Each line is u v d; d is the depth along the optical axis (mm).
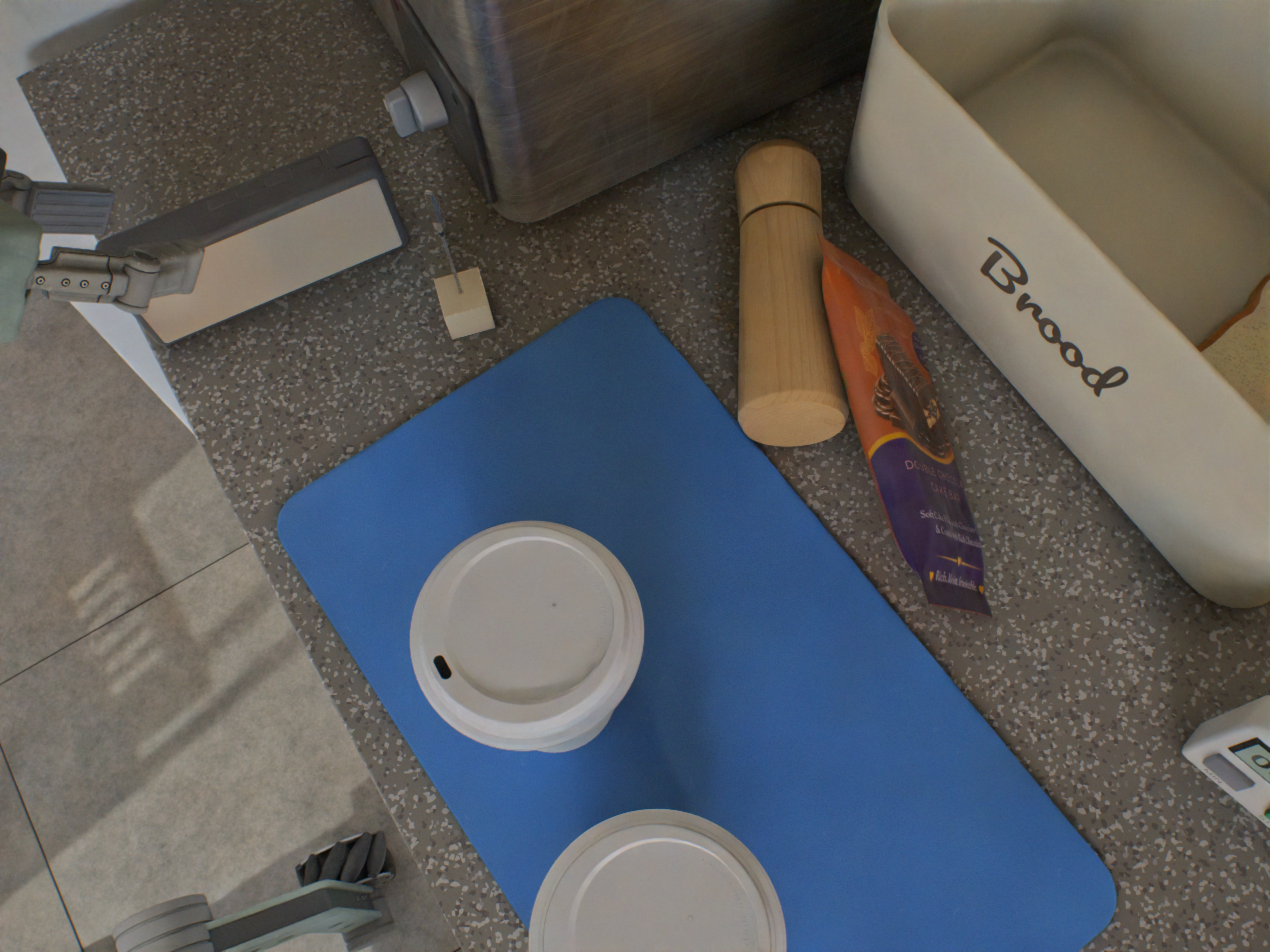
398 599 583
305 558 593
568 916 403
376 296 652
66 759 1471
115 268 478
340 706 567
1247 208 649
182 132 701
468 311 618
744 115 660
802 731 552
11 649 1529
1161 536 567
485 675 437
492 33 511
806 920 520
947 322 633
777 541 587
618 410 617
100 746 1476
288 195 591
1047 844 528
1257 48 596
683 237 659
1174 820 532
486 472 607
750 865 419
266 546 599
